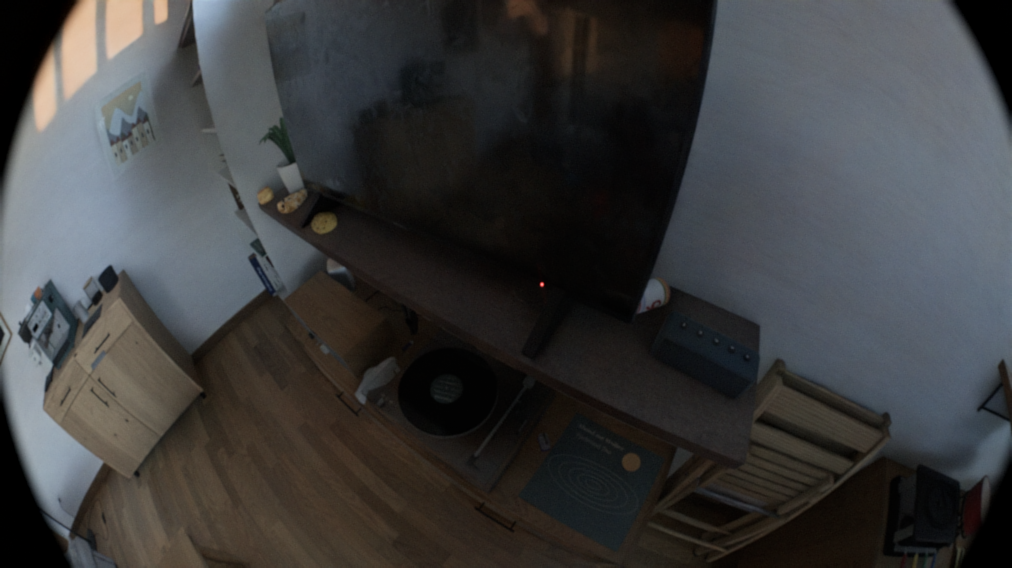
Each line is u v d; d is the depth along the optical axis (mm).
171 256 1170
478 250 535
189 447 1052
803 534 539
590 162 334
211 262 1454
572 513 706
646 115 267
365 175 587
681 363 430
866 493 375
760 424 533
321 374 1541
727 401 406
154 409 930
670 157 280
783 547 589
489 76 326
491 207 459
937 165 137
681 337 417
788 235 393
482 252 533
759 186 385
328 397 1445
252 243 1622
